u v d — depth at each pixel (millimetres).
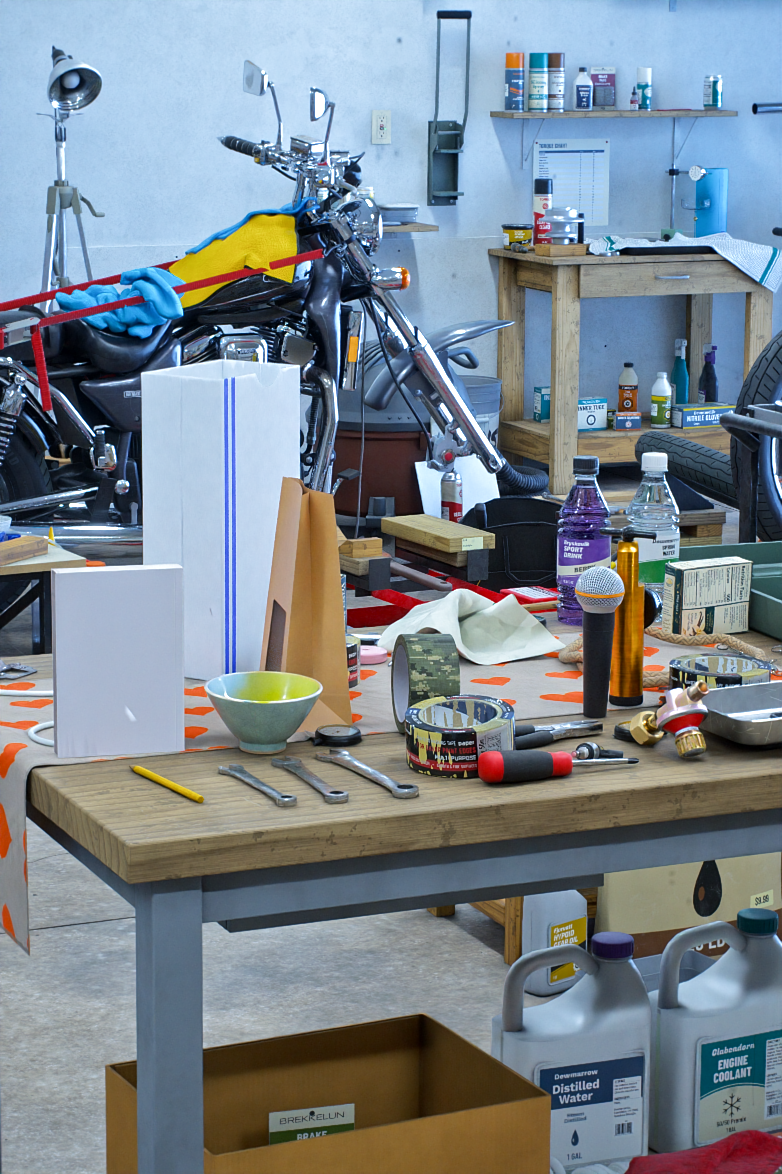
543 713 3142
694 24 10434
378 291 7991
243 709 2922
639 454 9042
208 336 7817
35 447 7600
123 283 7682
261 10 9771
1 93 9466
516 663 3385
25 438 7614
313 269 7892
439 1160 3127
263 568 3319
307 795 2810
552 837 2870
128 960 5043
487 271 10264
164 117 9701
